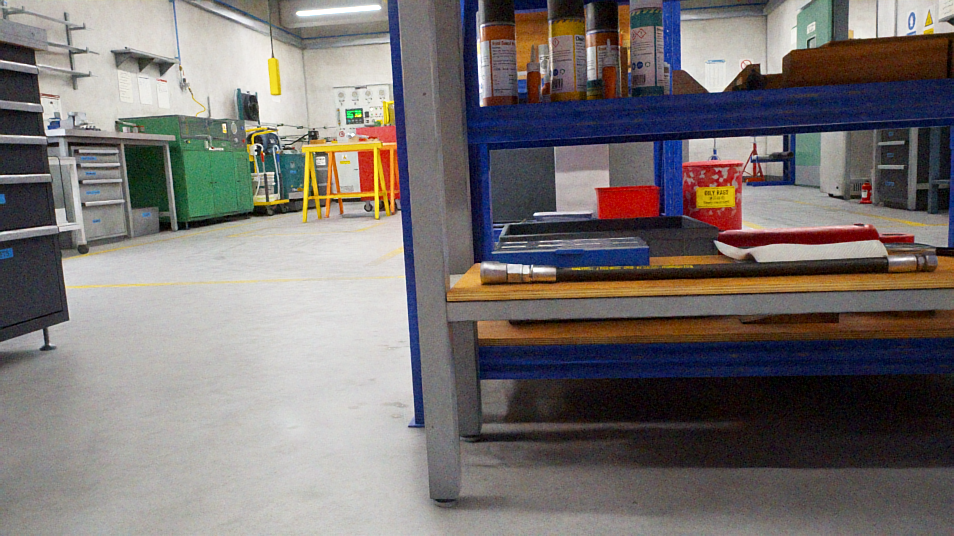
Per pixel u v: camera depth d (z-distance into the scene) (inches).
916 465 41.90
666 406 54.05
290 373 68.37
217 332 88.33
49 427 56.40
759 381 58.77
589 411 53.85
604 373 50.40
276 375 67.93
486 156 74.72
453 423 39.04
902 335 47.59
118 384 67.58
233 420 55.90
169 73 312.30
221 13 354.34
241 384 65.55
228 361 74.04
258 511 40.45
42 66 230.21
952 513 36.25
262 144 368.91
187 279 137.18
